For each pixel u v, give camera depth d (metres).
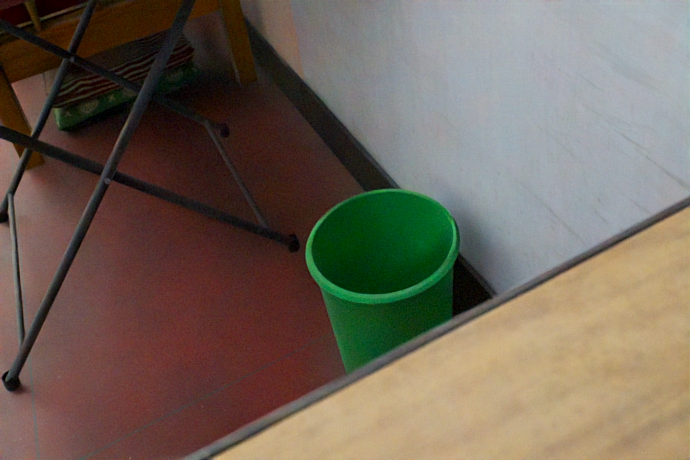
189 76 1.844
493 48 0.774
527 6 0.688
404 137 1.118
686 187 0.571
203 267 1.296
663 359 0.097
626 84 0.595
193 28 2.166
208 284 1.258
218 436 1.007
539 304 0.109
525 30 0.706
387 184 1.241
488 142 0.861
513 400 0.096
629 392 0.094
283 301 1.194
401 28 0.984
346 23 1.185
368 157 1.299
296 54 1.554
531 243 0.848
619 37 0.583
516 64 0.742
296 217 1.364
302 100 1.599
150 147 1.660
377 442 0.095
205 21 2.193
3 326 1.264
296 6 1.425
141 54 1.781
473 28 0.800
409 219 1.007
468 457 0.091
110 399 1.093
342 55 1.263
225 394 1.063
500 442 0.092
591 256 0.115
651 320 0.103
